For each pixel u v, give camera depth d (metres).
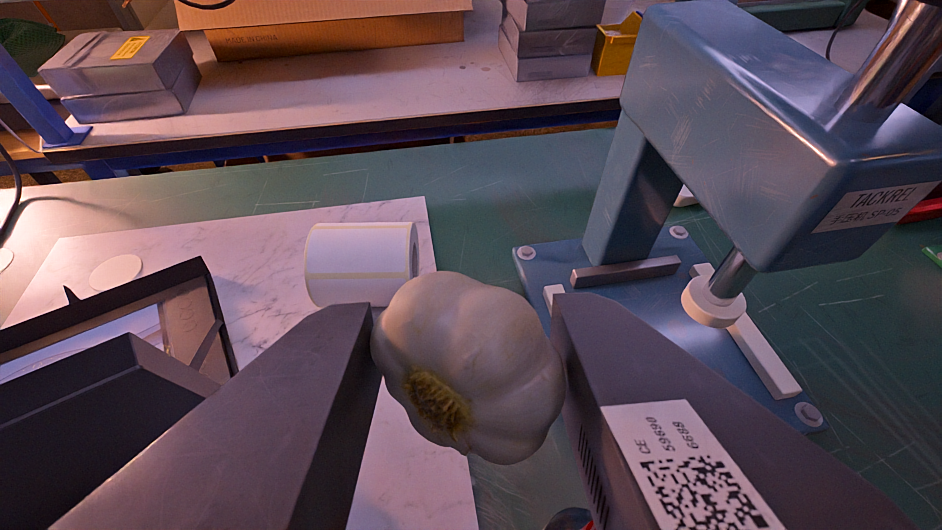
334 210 0.553
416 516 0.322
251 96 0.777
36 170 0.885
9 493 0.245
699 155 0.263
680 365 0.081
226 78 0.825
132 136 0.691
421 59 0.878
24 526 0.291
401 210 0.552
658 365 0.081
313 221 0.539
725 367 0.387
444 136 0.802
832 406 0.379
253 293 0.464
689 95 0.265
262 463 0.065
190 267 0.470
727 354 0.396
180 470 0.064
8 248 0.512
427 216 0.545
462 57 0.884
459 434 0.095
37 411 0.200
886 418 0.372
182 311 0.436
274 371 0.084
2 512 0.259
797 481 0.058
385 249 0.390
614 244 0.424
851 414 0.374
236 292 0.465
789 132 0.200
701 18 0.276
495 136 2.031
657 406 0.071
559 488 0.336
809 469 0.060
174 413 0.276
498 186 0.587
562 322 0.098
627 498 0.060
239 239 0.518
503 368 0.081
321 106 0.753
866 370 0.402
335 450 0.076
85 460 0.262
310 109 0.746
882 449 0.355
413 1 0.772
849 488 0.057
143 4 2.856
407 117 0.732
